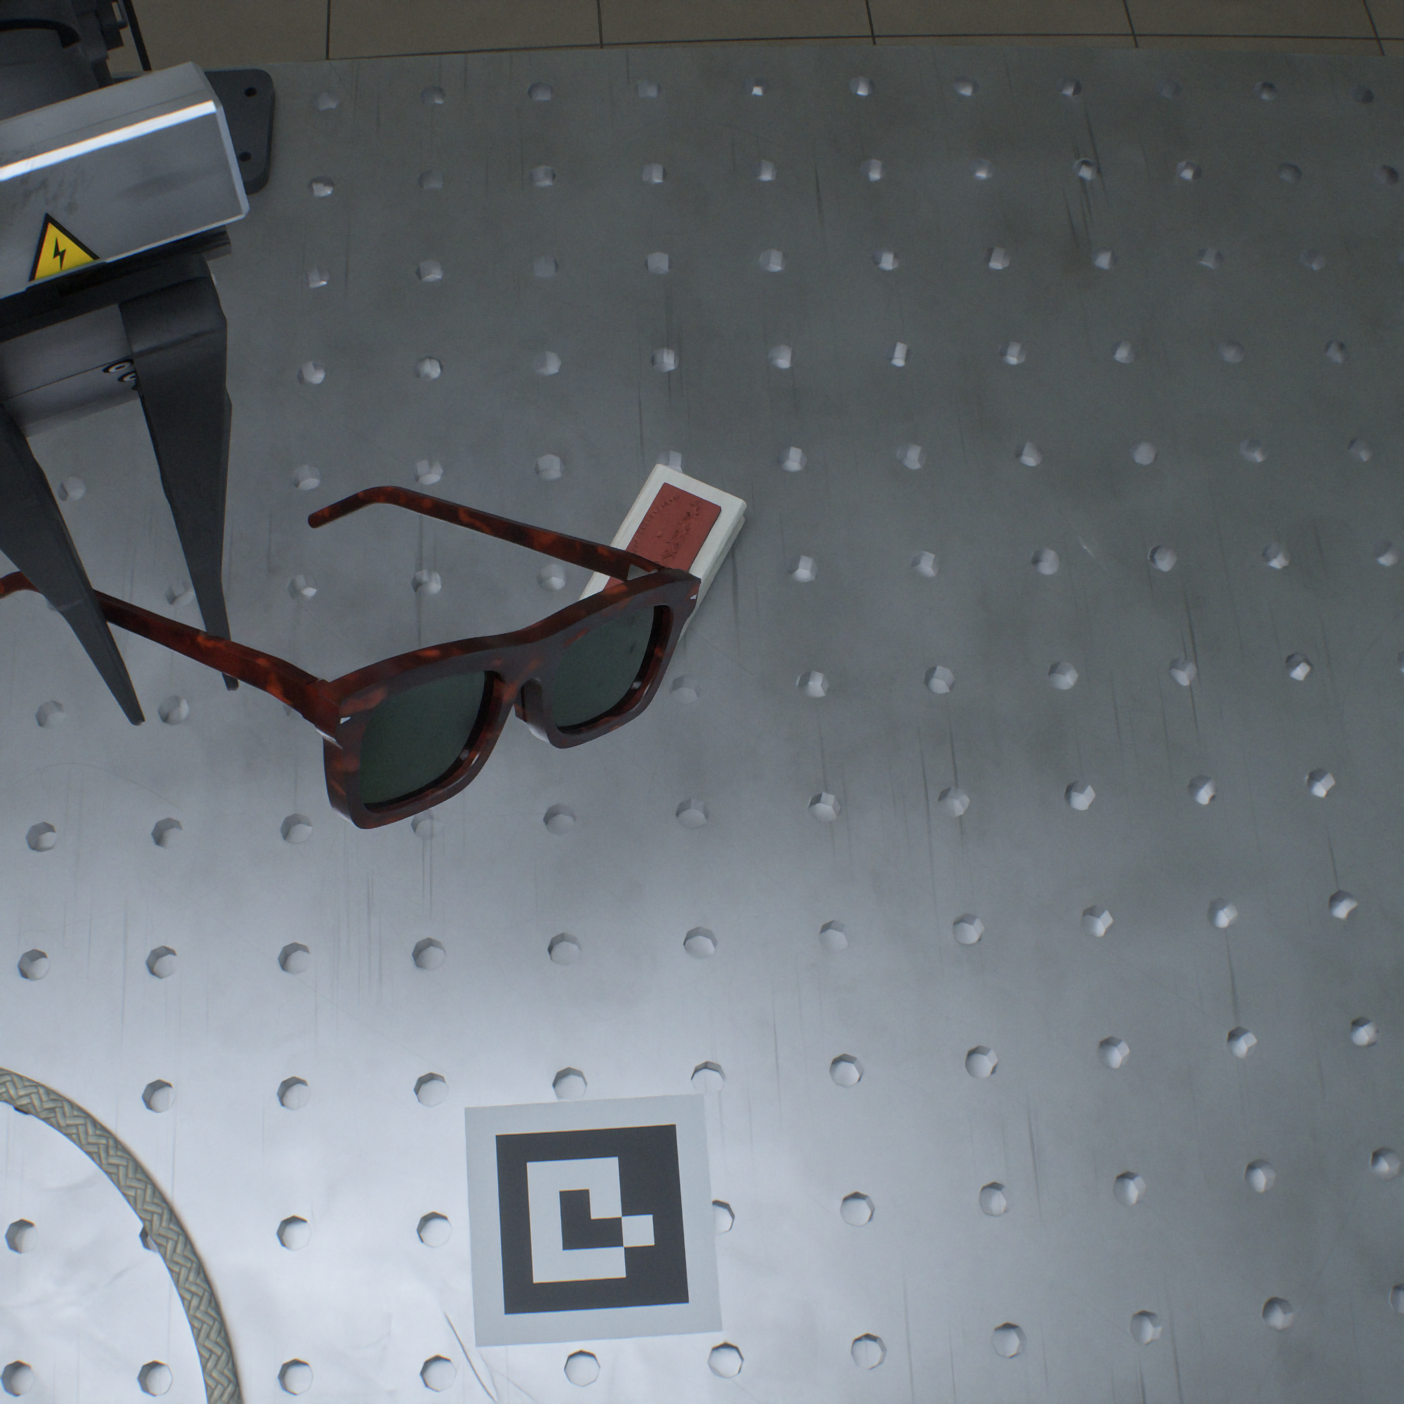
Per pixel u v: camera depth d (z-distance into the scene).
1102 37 2.044
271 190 0.854
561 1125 0.689
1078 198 0.868
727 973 0.715
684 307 0.834
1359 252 0.863
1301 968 0.722
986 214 0.861
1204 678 0.771
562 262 0.842
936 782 0.749
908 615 0.777
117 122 0.330
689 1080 0.698
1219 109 0.895
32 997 0.700
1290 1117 0.699
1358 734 0.763
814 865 0.733
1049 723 0.760
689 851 0.734
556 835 0.734
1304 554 0.796
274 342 0.820
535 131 0.872
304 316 0.826
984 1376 0.658
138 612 0.466
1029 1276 0.673
